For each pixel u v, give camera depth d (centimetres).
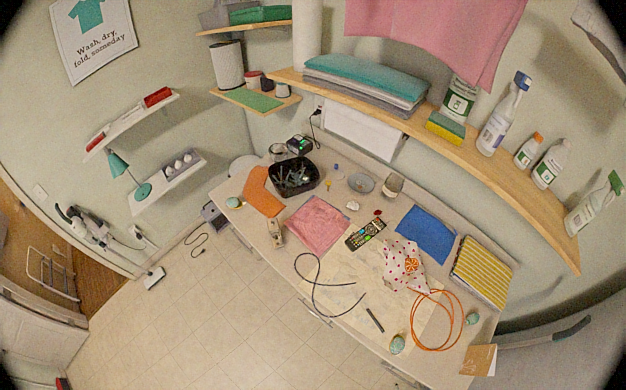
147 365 86.2
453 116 41.8
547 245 37.5
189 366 95.2
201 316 121.4
